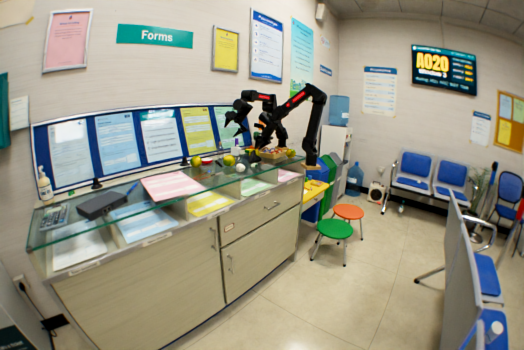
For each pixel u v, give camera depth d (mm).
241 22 1380
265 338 1006
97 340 523
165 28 986
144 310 697
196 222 826
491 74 1361
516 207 1363
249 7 1385
